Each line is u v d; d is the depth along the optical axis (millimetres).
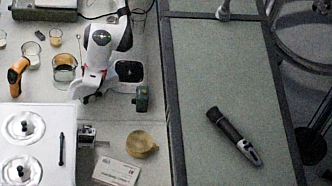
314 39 2726
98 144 2226
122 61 2426
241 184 1525
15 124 1981
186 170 1526
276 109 1689
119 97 2371
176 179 1511
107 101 2351
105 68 2162
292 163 1586
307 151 2287
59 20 2543
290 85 2537
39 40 2490
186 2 1900
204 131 1608
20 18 2513
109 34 2107
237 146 1573
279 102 1702
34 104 2048
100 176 2126
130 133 2225
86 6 2648
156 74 2469
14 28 2511
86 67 2167
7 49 2437
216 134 1607
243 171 1549
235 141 1571
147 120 2323
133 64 2425
